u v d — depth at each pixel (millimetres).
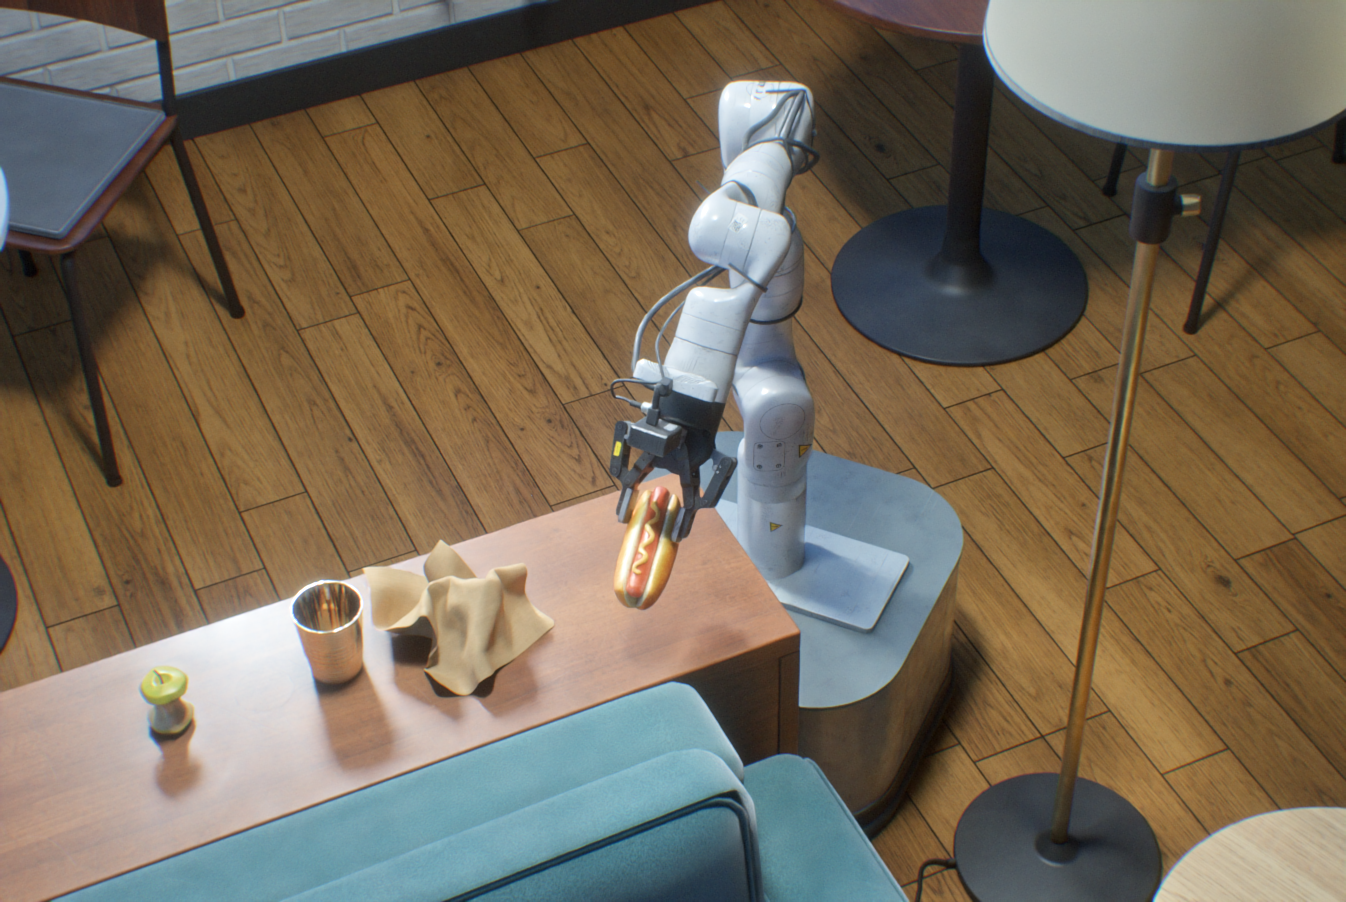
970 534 3644
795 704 2590
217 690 2466
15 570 3626
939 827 3219
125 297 4126
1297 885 2522
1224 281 4099
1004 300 4034
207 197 4343
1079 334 3999
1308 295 4066
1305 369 3920
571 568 2590
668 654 2491
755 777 2512
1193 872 2537
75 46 4270
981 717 3365
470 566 2595
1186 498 3694
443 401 3902
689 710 2348
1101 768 3291
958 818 3230
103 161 3624
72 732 2426
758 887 2298
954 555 3188
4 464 3807
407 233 4249
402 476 3767
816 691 3010
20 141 3667
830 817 2470
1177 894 2516
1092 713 3367
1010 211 4263
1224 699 3382
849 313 4033
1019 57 2219
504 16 4613
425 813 2254
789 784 2504
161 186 4372
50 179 3589
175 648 2512
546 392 3914
